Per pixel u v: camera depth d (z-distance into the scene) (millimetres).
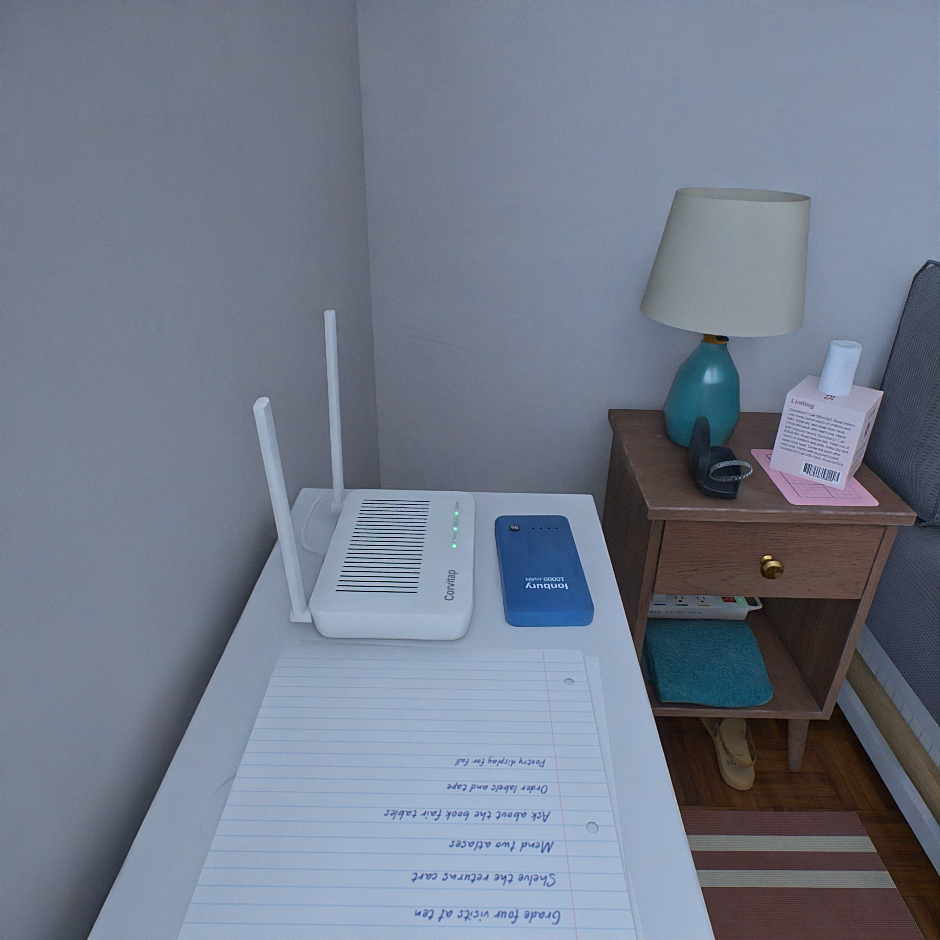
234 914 335
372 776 405
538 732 436
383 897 344
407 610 493
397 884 349
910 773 1187
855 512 1003
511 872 356
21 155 307
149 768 443
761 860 1135
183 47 469
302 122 781
